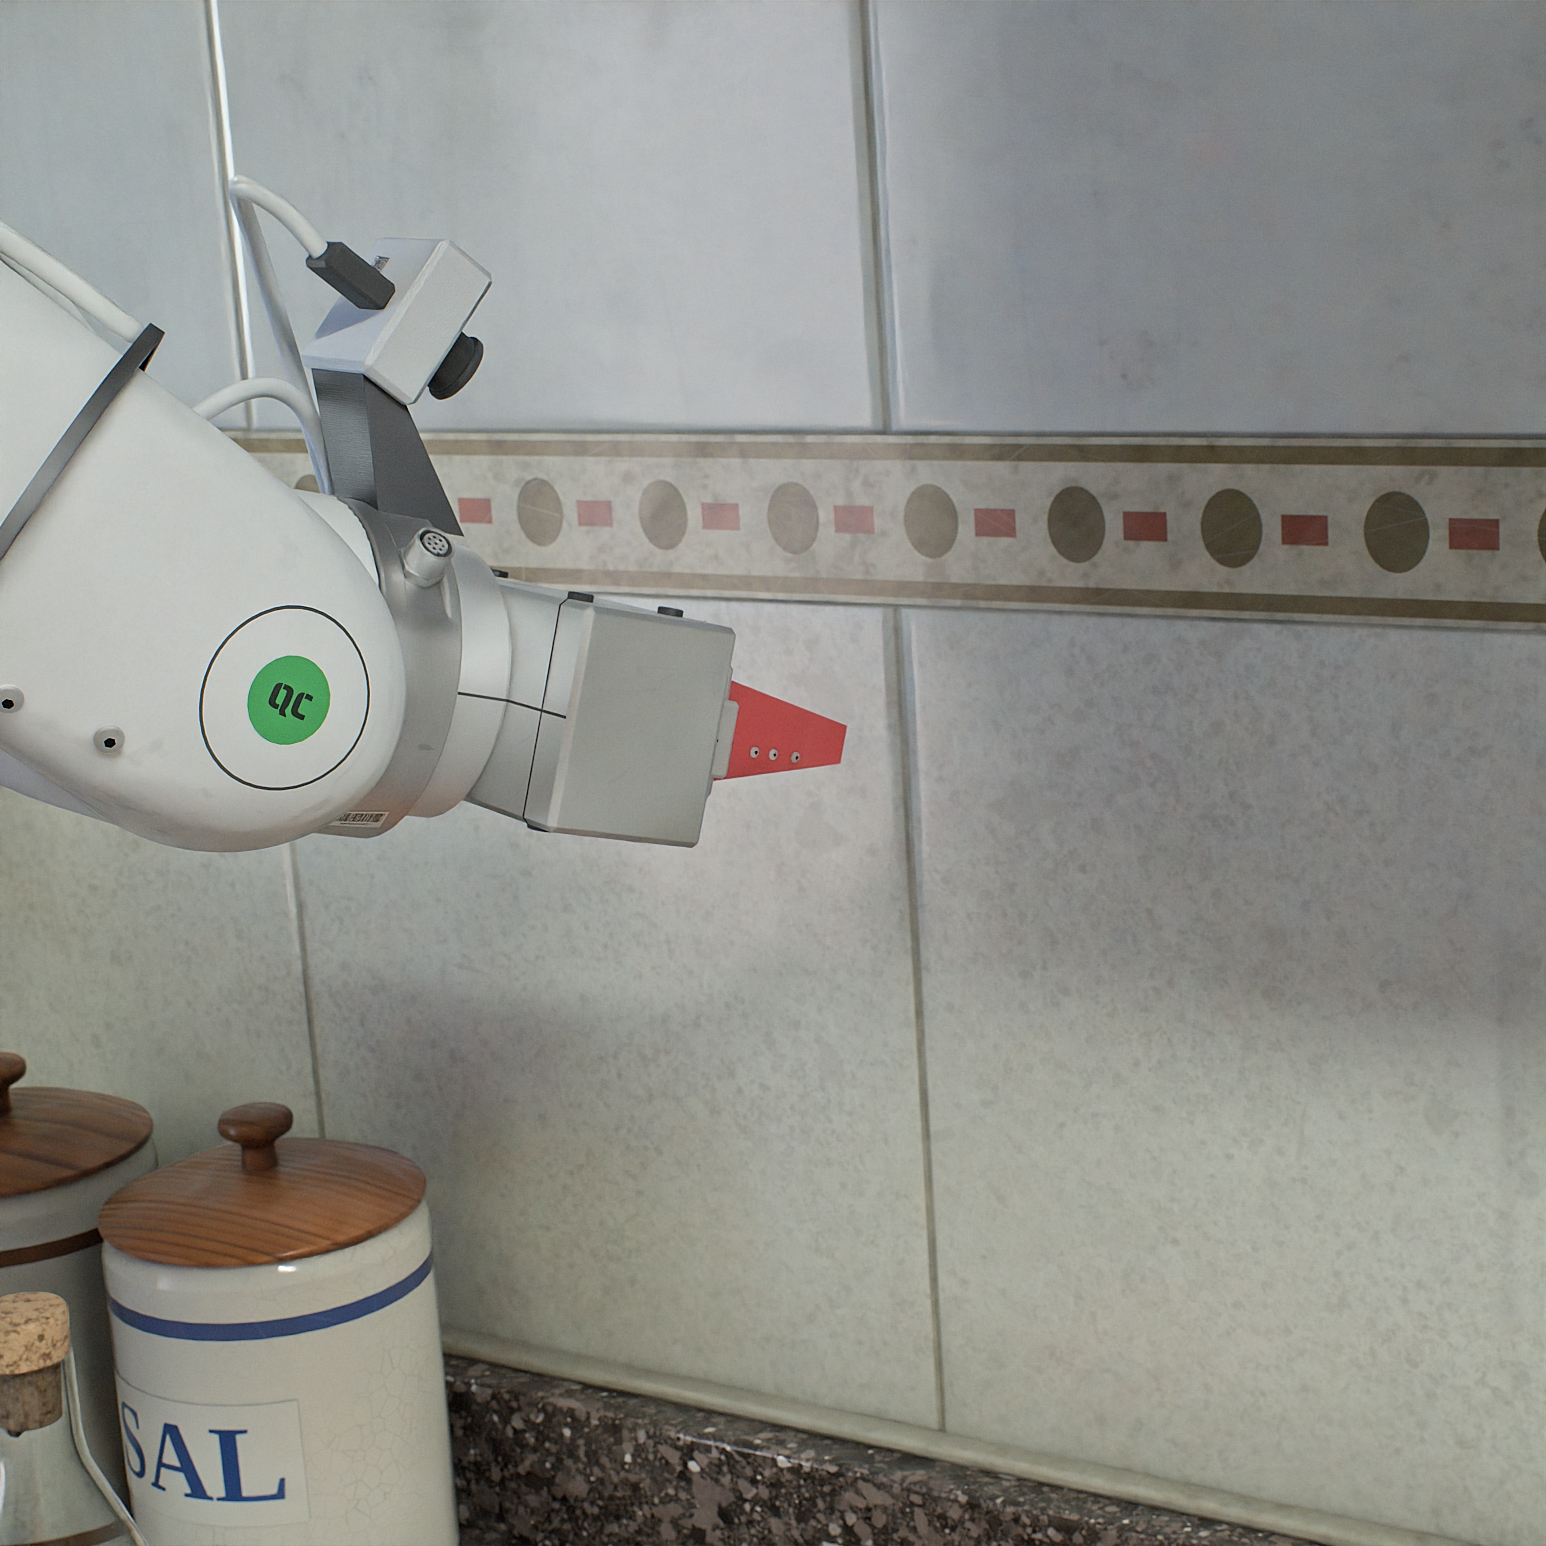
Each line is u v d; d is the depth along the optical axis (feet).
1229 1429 2.915
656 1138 3.225
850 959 3.036
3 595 1.823
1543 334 2.512
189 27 3.238
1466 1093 2.701
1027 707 2.860
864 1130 3.073
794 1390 3.198
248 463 1.931
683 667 2.193
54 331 1.841
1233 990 2.807
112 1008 3.644
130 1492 3.141
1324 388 2.627
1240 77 2.606
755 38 2.860
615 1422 3.224
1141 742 2.802
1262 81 2.596
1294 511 2.665
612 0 2.938
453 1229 3.417
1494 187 2.507
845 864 3.013
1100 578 2.784
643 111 2.947
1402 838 2.681
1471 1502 2.789
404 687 2.023
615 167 2.979
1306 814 2.726
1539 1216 2.689
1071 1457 3.023
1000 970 2.941
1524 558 2.560
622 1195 3.269
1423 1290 2.768
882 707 2.949
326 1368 3.003
